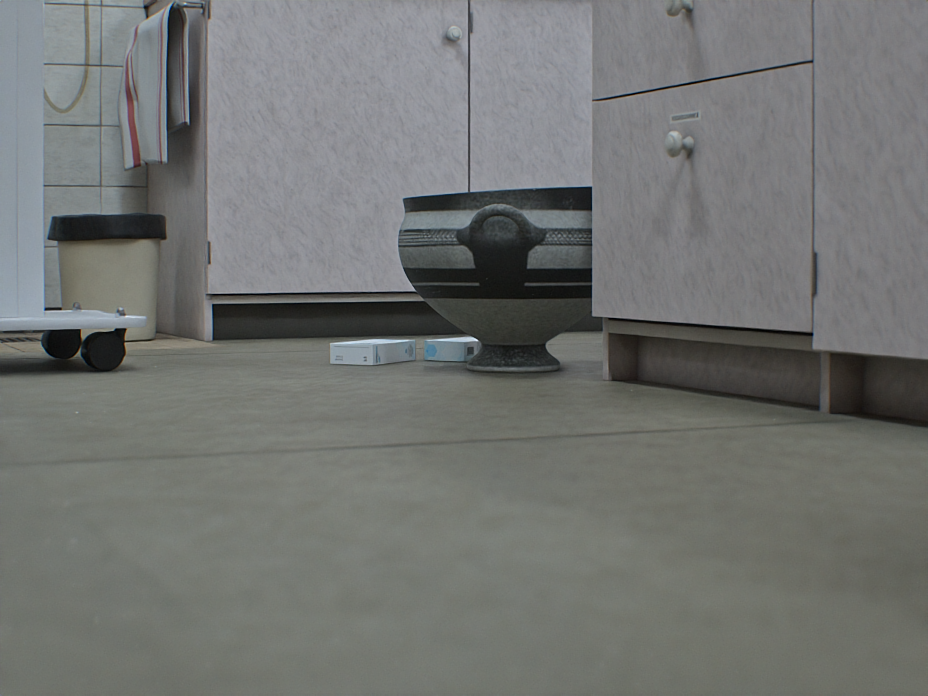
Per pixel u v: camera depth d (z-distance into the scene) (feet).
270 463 4.548
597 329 12.668
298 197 11.363
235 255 11.191
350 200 11.529
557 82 12.179
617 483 4.146
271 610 2.645
